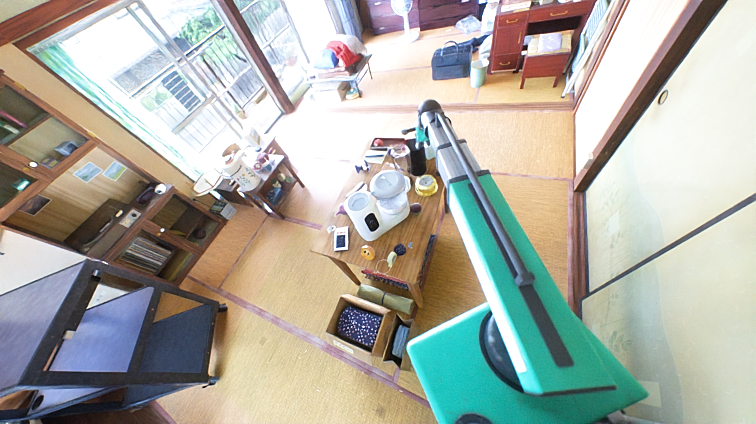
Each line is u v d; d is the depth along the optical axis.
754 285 0.559
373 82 3.530
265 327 1.880
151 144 2.302
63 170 1.662
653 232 0.968
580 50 2.077
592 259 1.415
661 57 1.040
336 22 4.062
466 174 0.548
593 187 1.593
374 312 1.619
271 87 3.433
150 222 2.065
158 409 1.766
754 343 0.538
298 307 1.892
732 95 0.749
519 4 2.263
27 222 1.720
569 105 2.222
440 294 1.639
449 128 0.610
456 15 3.662
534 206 1.789
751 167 0.653
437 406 0.461
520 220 1.762
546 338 0.346
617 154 1.370
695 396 0.641
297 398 1.544
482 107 2.550
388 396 1.412
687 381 0.671
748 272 0.577
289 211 2.530
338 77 3.239
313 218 2.374
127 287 2.217
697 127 0.856
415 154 1.230
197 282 2.350
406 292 1.713
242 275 2.236
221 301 2.141
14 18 1.545
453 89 2.873
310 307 1.863
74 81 1.848
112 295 2.002
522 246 0.428
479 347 0.491
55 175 1.634
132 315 1.459
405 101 3.024
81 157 1.724
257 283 2.135
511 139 2.201
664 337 0.773
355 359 1.569
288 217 2.482
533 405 0.423
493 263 0.427
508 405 0.432
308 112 3.598
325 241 1.305
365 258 1.168
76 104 1.846
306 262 2.108
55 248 1.880
